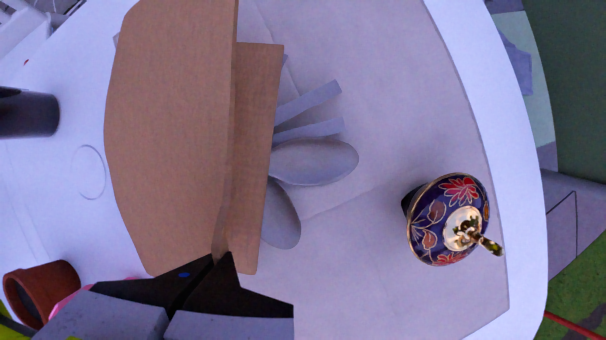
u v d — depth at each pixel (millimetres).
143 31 119
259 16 200
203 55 108
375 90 207
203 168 116
